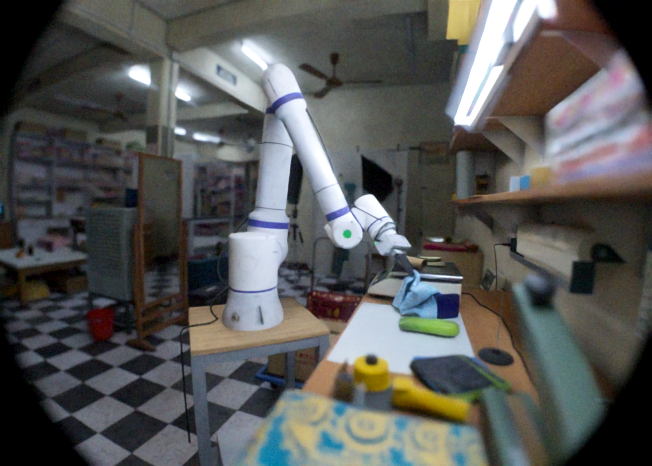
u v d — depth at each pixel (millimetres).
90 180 6093
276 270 966
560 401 236
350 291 3879
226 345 785
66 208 5843
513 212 1144
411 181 4445
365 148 4637
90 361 1862
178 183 2506
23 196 4950
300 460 345
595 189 300
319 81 4430
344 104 4712
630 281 544
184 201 4385
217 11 2603
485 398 446
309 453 358
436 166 4328
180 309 3026
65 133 5496
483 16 985
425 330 811
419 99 4360
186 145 9267
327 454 359
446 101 4244
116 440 1201
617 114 286
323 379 595
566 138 416
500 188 1756
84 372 1719
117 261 2349
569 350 289
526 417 375
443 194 4314
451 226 4297
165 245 2394
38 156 4933
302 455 354
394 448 375
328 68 3980
